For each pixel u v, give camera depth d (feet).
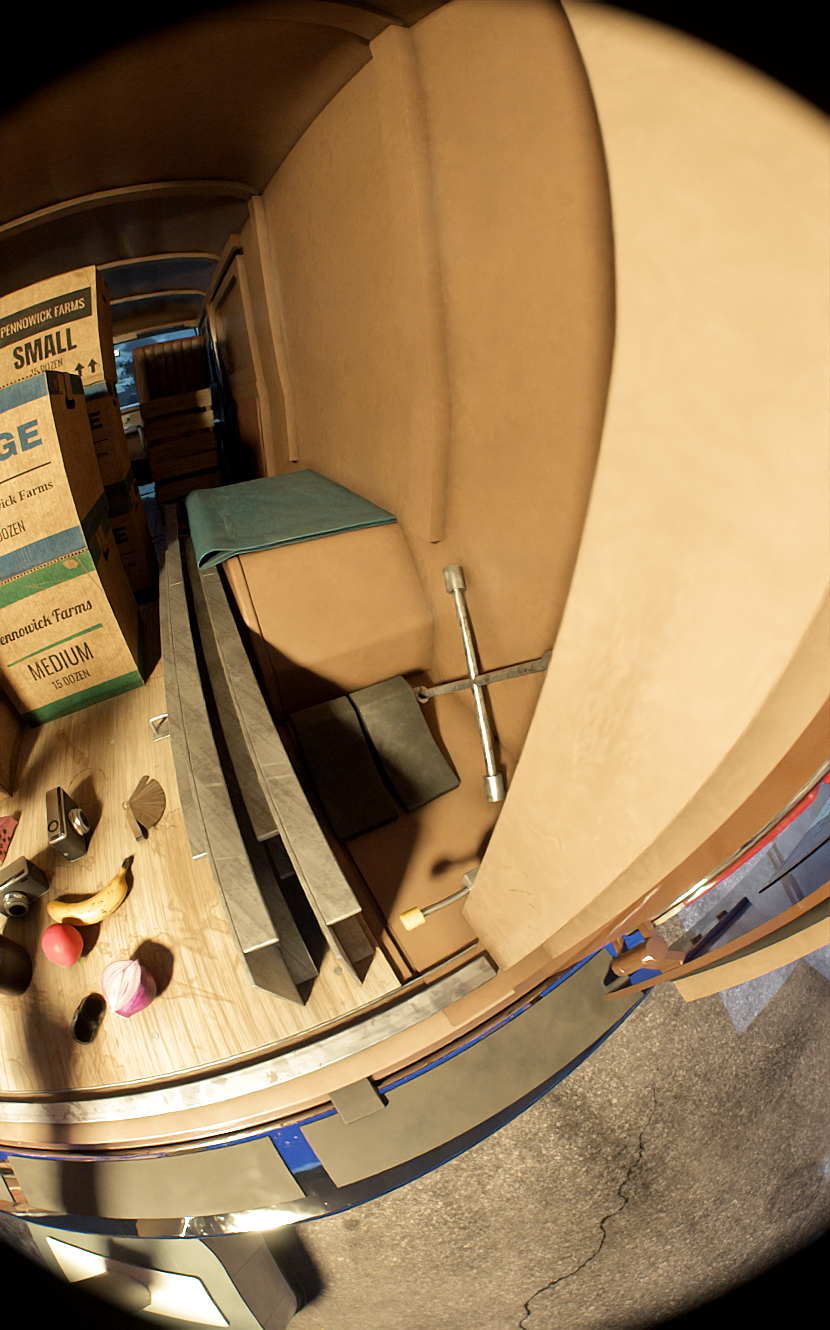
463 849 1.860
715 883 0.821
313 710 2.107
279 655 2.245
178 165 1.273
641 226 0.239
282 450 4.575
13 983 0.927
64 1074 0.756
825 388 0.189
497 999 1.316
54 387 1.368
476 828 1.949
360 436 2.666
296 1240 0.843
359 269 1.692
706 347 0.276
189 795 1.407
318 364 2.759
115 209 1.627
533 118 0.445
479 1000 1.312
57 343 1.823
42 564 1.791
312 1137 0.951
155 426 4.589
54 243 1.660
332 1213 0.652
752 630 0.363
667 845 0.794
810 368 0.192
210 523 2.560
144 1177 0.581
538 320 1.073
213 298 5.149
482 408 1.579
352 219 1.454
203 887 1.601
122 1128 0.679
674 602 0.449
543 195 0.697
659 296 0.284
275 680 2.265
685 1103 1.548
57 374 1.393
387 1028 1.199
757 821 0.571
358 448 2.757
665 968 1.010
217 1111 0.870
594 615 0.577
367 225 1.404
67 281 1.510
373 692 2.221
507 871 1.098
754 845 0.685
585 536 0.542
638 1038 2.110
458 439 1.800
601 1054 2.067
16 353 1.640
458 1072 1.217
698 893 0.876
